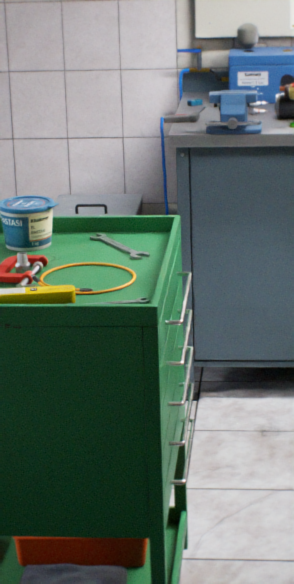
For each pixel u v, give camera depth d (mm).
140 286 2819
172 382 2945
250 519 3827
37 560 3207
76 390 2664
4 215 3065
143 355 2629
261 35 4862
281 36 4889
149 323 2608
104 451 2697
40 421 2691
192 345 4565
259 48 4812
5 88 5043
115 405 2665
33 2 4939
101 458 2702
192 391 3090
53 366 2653
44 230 3074
